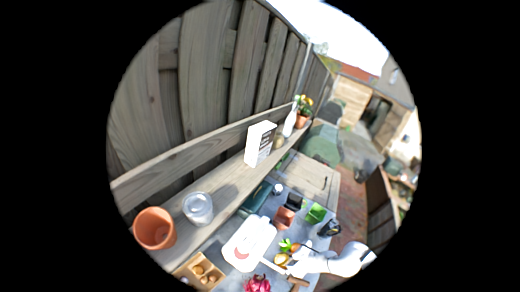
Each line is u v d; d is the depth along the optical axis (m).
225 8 0.210
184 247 0.211
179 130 0.333
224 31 0.255
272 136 0.463
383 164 2.037
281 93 0.751
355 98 4.533
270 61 0.492
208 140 0.316
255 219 0.432
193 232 0.245
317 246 0.549
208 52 0.259
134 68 0.143
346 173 2.589
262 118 0.526
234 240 0.356
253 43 0.360
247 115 0.553
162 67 0.201
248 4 0.245
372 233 1.325
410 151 3.795
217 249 0.468
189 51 0.219
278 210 0.645
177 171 0.266
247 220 0.427
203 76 0.286
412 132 3.507
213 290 0.313
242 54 0.351
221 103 0.429
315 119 2.851
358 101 4.513
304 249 0.347
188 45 0.208
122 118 0.163
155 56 0.165
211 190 0.351
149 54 0.153
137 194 0.186
